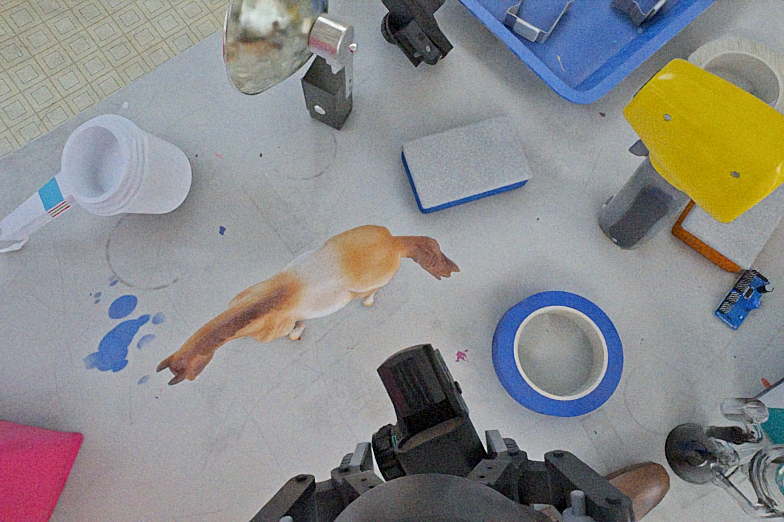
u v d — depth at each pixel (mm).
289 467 456
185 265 498
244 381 473
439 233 513
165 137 529
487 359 484
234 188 518
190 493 449
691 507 458
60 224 504
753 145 333
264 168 524
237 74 392
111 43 1386
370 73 554
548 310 477
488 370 481
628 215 466
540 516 176
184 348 332
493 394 476
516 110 548
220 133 532
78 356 474
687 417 476
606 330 470
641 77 562
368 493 155
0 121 1322
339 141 534
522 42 563
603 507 175
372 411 470
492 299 498
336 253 374
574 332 492
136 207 451
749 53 544
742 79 565
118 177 420
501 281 503
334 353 481
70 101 1341
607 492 186
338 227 511
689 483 462
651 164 408
